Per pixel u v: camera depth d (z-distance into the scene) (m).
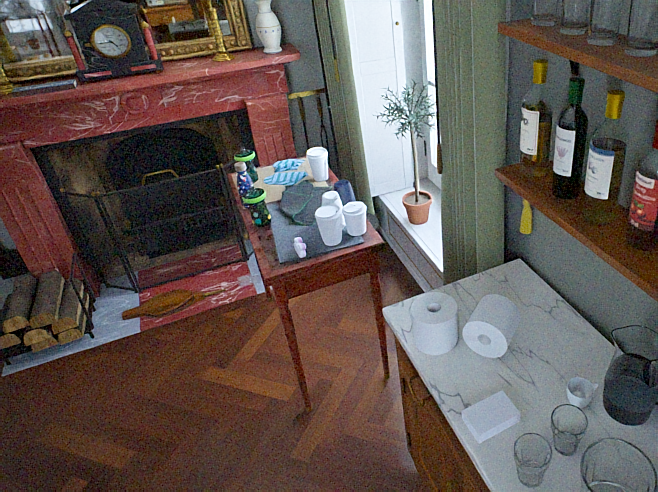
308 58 2.958
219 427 2.150
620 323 1.433
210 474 1.979
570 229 1.226
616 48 1.052
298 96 2.994
